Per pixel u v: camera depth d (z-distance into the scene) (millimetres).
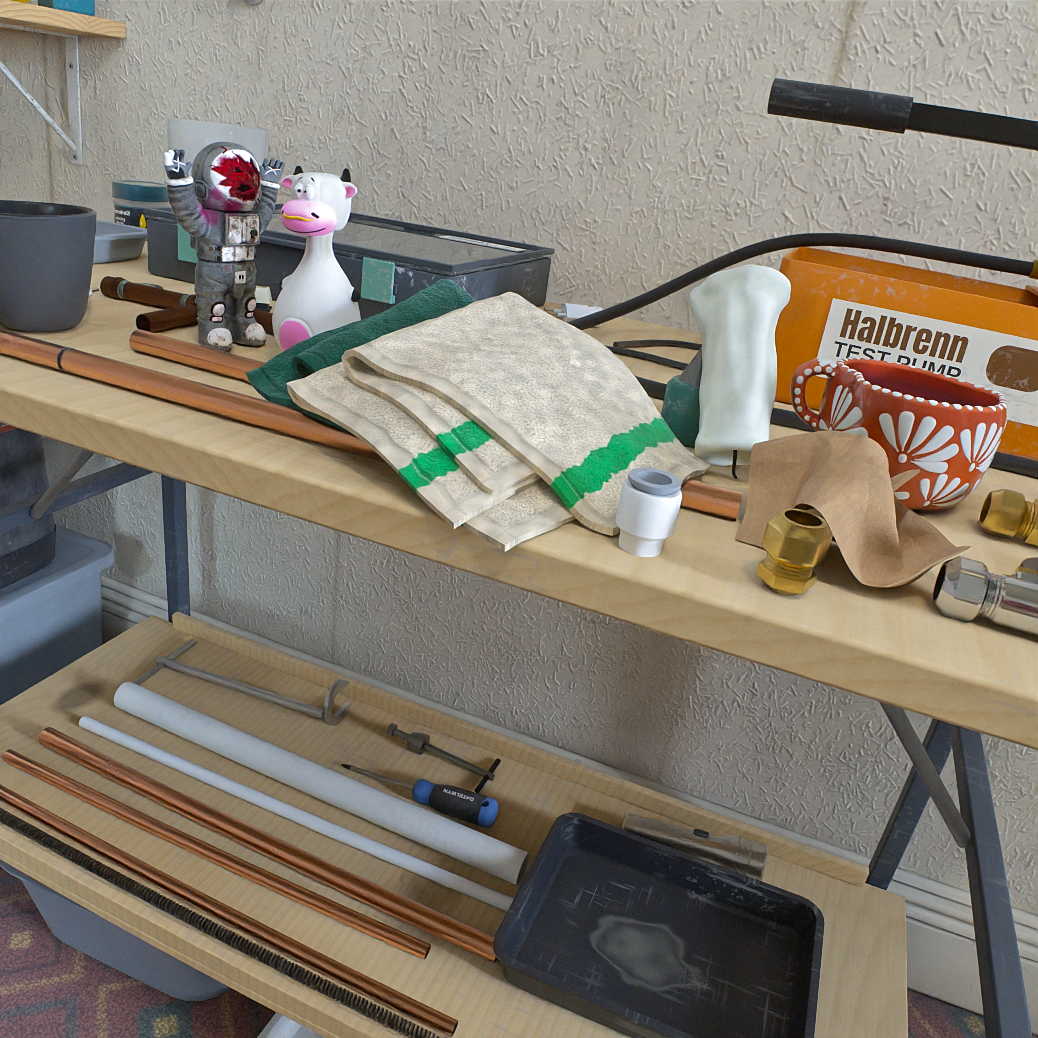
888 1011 815
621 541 383
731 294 488
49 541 1228
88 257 575
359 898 850
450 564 394
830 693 1034
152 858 868
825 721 1050
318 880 866
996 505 451
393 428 406
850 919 919
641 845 930
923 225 824
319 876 863
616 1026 754
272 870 878
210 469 430
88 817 904
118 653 1180
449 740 1112
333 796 958
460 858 912
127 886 820
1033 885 1019
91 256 580
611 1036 758
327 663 1331
